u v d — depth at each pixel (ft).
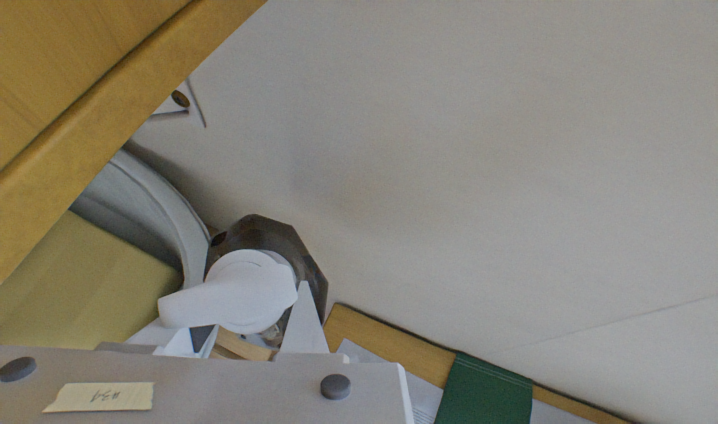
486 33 0.402
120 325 1.225
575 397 1.741
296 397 0.213
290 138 0.771
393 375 0.235
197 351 0.374
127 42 0.294
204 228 1.095
